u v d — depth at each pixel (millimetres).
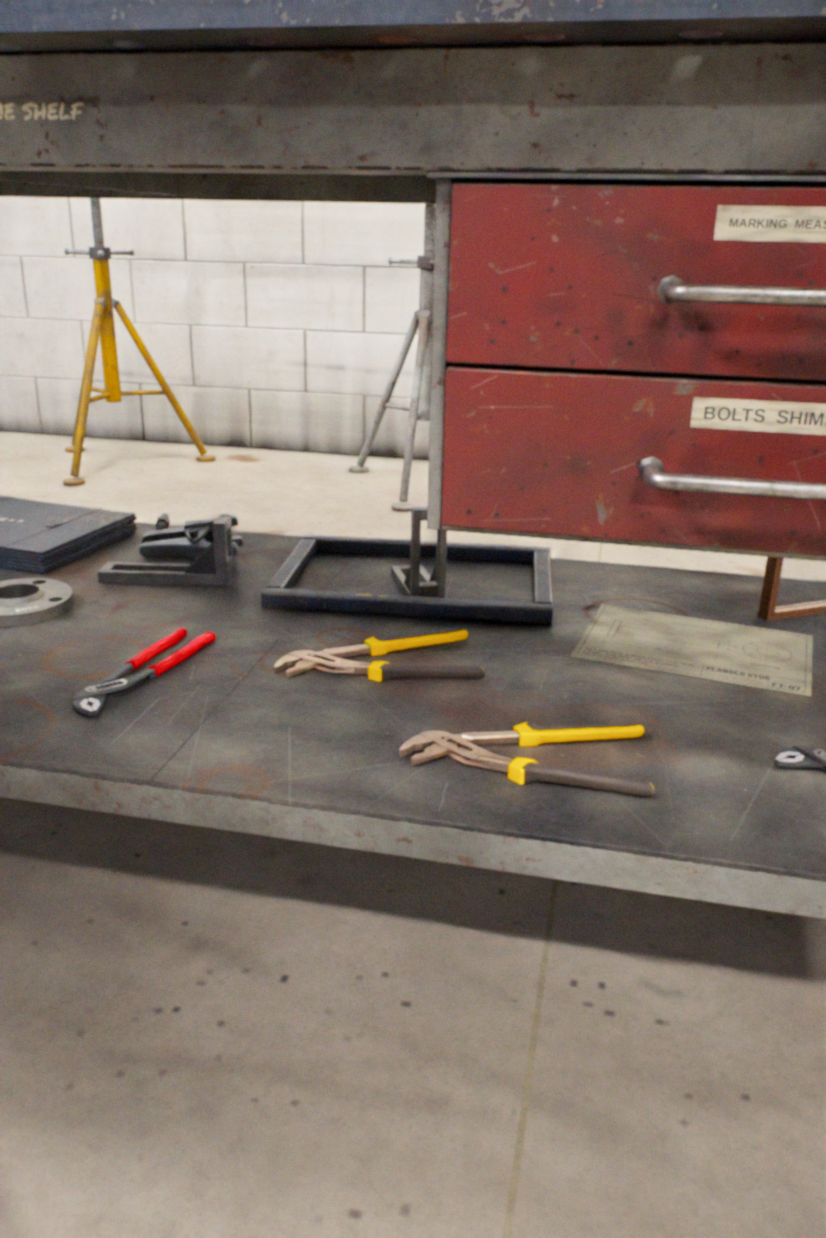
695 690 1191
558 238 699
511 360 736
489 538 2457
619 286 702
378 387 3234
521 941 1058
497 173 698
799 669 1253
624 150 673
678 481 701
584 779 964
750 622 1406
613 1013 963
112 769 990
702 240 679
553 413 744
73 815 1266
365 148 709
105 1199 768
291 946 1043
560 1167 802
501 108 680
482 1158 809
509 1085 879
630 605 1461
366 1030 936
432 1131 832
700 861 871
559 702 1153
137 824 1250
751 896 872
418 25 615
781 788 982
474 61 674
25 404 3534
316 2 619
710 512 745
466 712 1124
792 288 643
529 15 596
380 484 2958
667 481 703
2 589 1410
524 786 975
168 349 3342
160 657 1250
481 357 740
